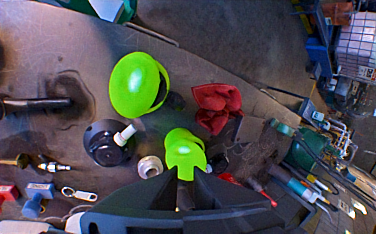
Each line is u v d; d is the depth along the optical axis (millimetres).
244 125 419
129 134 221
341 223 851
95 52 161
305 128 1567
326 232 721
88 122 196
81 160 209
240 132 422
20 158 115
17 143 116
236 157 511
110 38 165
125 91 137
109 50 173
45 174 164
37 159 148
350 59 1590
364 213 1102
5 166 103
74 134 186
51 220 188
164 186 56
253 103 433
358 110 8246
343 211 1064
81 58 151
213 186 60
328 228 767
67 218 217
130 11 553
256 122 450
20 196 130
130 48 191
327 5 1300
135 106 143
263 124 481
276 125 561
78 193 219
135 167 291
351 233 728
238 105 321
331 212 1001
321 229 748
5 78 79
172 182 75
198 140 286
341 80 2542
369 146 7389
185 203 344
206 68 291
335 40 1613
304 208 978
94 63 167
